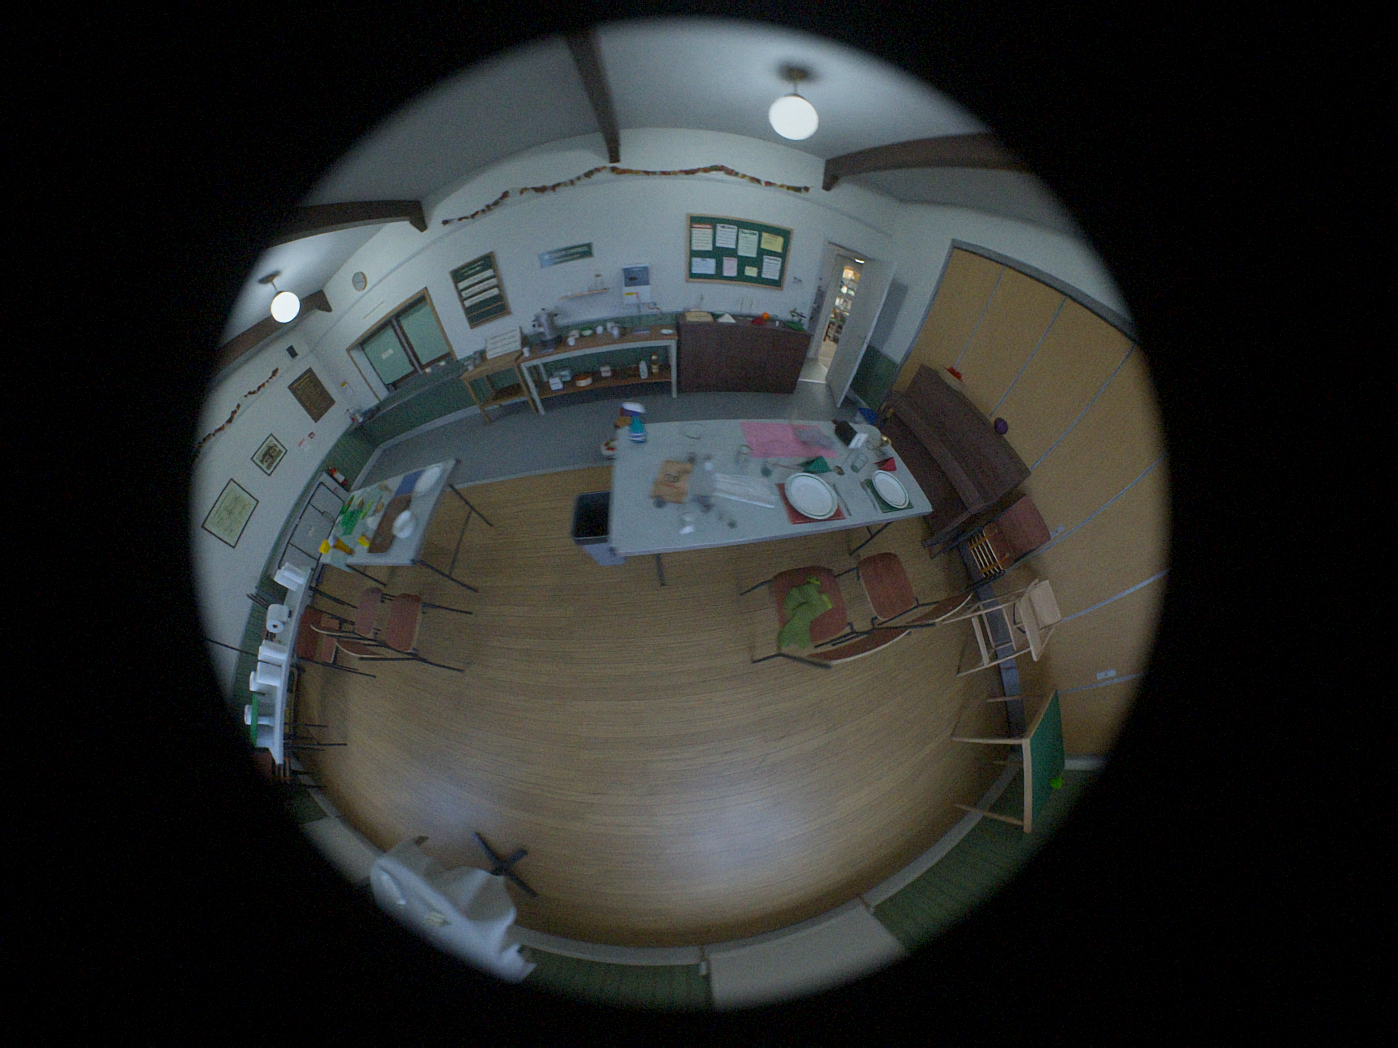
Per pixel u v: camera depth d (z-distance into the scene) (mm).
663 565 1634
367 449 2271
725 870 514
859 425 1392
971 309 852
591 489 1991
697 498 991
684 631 1397
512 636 1315
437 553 1606
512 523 1799
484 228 1006
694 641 1363
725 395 2825
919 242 931
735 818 743
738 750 996
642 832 690
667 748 1012
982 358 967
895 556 1167
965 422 1189
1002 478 918
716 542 912
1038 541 644
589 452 2243
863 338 2014
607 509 1528
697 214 1369
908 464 1954
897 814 523
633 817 749
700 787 874
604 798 809
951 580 1463
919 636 1249
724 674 1252
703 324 2103
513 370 2517
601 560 1529
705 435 1243
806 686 1180
